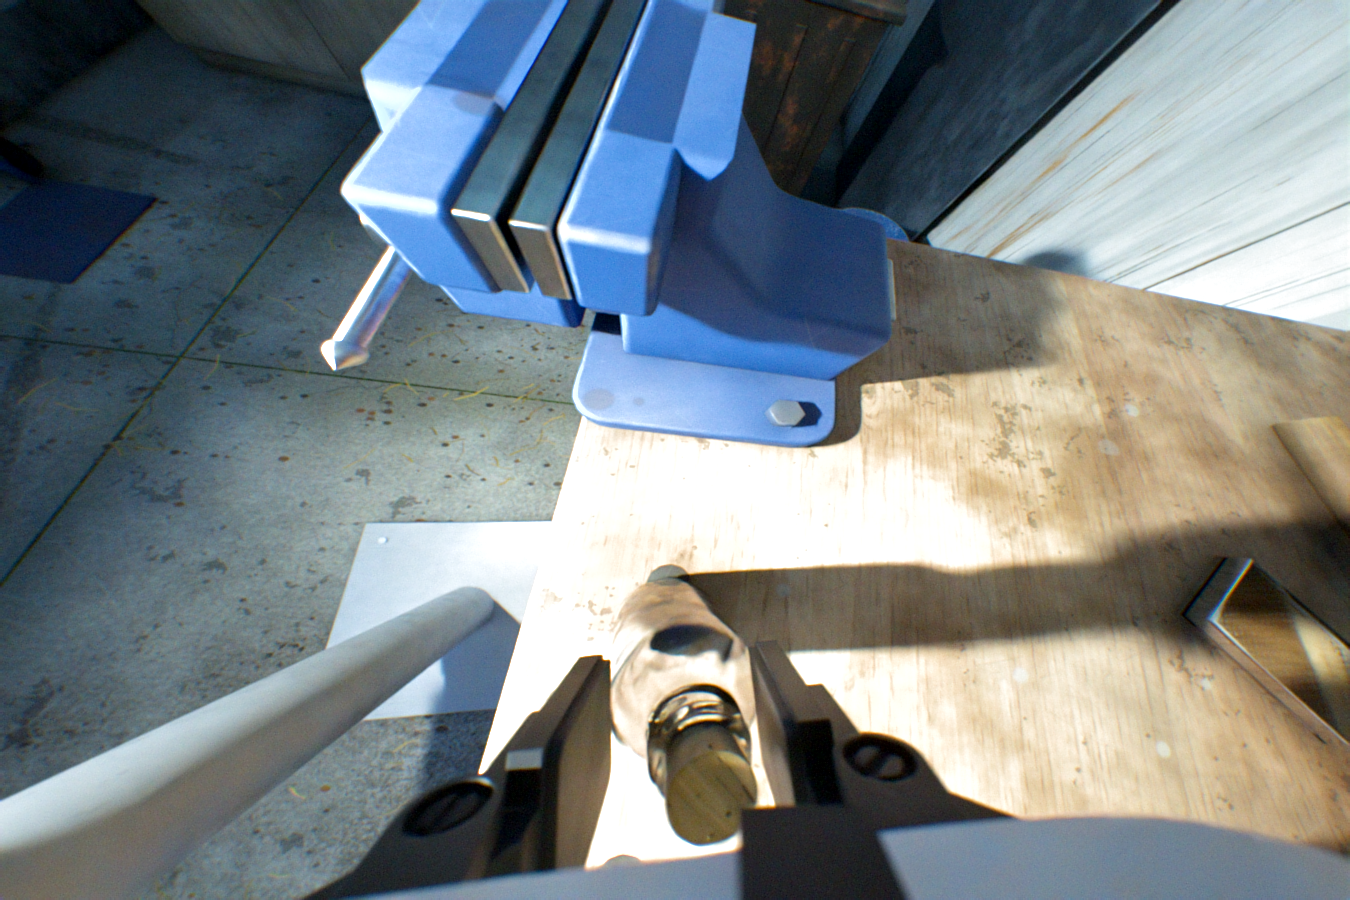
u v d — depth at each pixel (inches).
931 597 6.94
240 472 34.25
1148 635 7.42
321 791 27.97
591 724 2.76
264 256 41.88
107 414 34.06
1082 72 22.51
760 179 5.16
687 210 3.45
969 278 10.28
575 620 5.83
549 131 3.01
